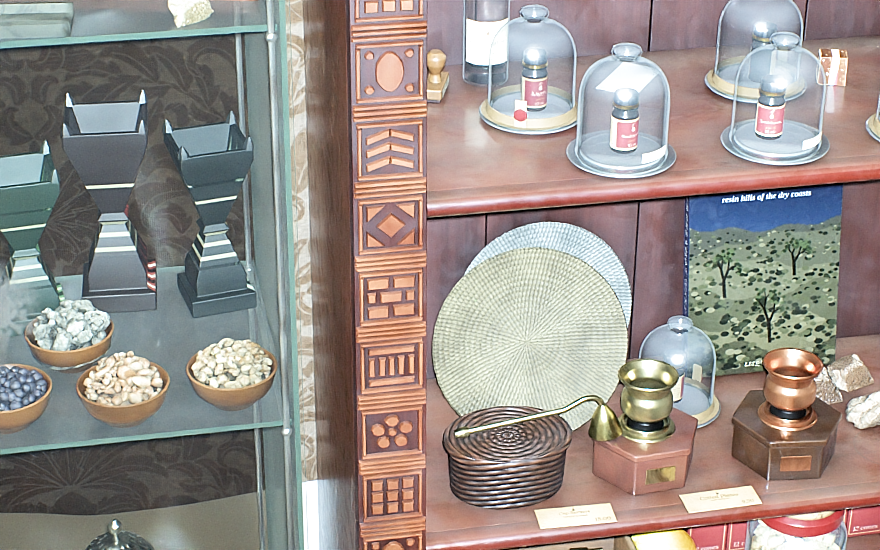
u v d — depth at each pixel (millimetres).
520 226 2086
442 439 2049
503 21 1895
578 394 2051
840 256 2190
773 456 1972
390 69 1626
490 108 1844
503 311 2033
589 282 2028
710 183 1750
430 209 1704
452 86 1927
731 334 2147
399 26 1608
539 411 1986
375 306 1739
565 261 2017
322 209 1913
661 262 2144
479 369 2033
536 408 1989
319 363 2069
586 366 2052
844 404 2117
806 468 1982
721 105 1891
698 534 2239
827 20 2040
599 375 2049
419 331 1757
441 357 2007
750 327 2149
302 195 2038
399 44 1616
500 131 1832
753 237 2114
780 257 2128
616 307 2034
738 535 2253
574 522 1918
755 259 2123
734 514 1944
